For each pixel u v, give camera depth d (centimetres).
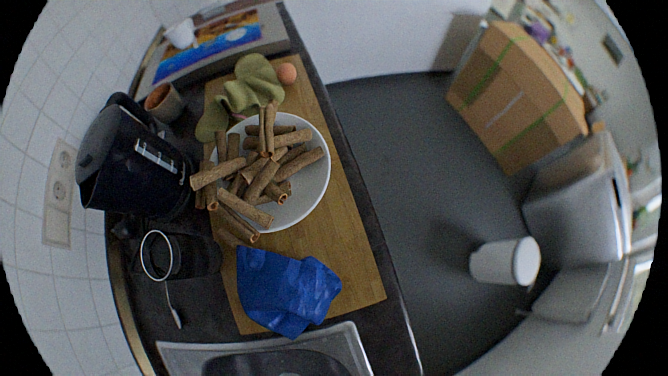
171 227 32.3
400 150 132.3
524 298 95.0
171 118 37.2
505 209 118.9
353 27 99.3
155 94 34.9
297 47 47.0
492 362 67.2
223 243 31.7
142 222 31.8
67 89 14.7
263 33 43.7
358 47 115.8
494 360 67.8
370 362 25.4
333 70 131.4
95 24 16.5
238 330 27.0
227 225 32.7
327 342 27.1
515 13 221.8
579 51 113.6
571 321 39.0
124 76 37.5
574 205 63.1
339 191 34.7
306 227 32.8
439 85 154.0
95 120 16.3
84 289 15.4
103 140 14.9
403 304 28.9
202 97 42.0
